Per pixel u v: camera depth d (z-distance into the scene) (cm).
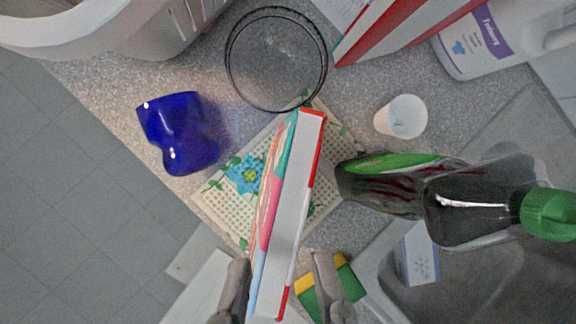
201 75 35.4
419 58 39.6
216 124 35.9
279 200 16.8
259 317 49.3
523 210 14.1
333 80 37.9
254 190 36.7
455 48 36.0
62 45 15.4
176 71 34.9
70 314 117.7
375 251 39.7
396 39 30.9
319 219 38.2
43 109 112.8
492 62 33.2
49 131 113.4
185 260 122.3
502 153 46.5
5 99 110.6
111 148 117.2
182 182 35.6
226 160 36.3
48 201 114.5
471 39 33.3
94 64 33.5
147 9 17.3
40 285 115.5
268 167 26.2
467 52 34.8
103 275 118.9
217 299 48.1
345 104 38.3
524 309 56.9
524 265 63.2
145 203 120.1
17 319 114.8
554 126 43.2
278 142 21.9
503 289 62.7
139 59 34.2
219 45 35.5
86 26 15.3
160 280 122.5
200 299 47.7
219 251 47.8
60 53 16.3
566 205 13.0
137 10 16.7
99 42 16.6
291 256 17.2
